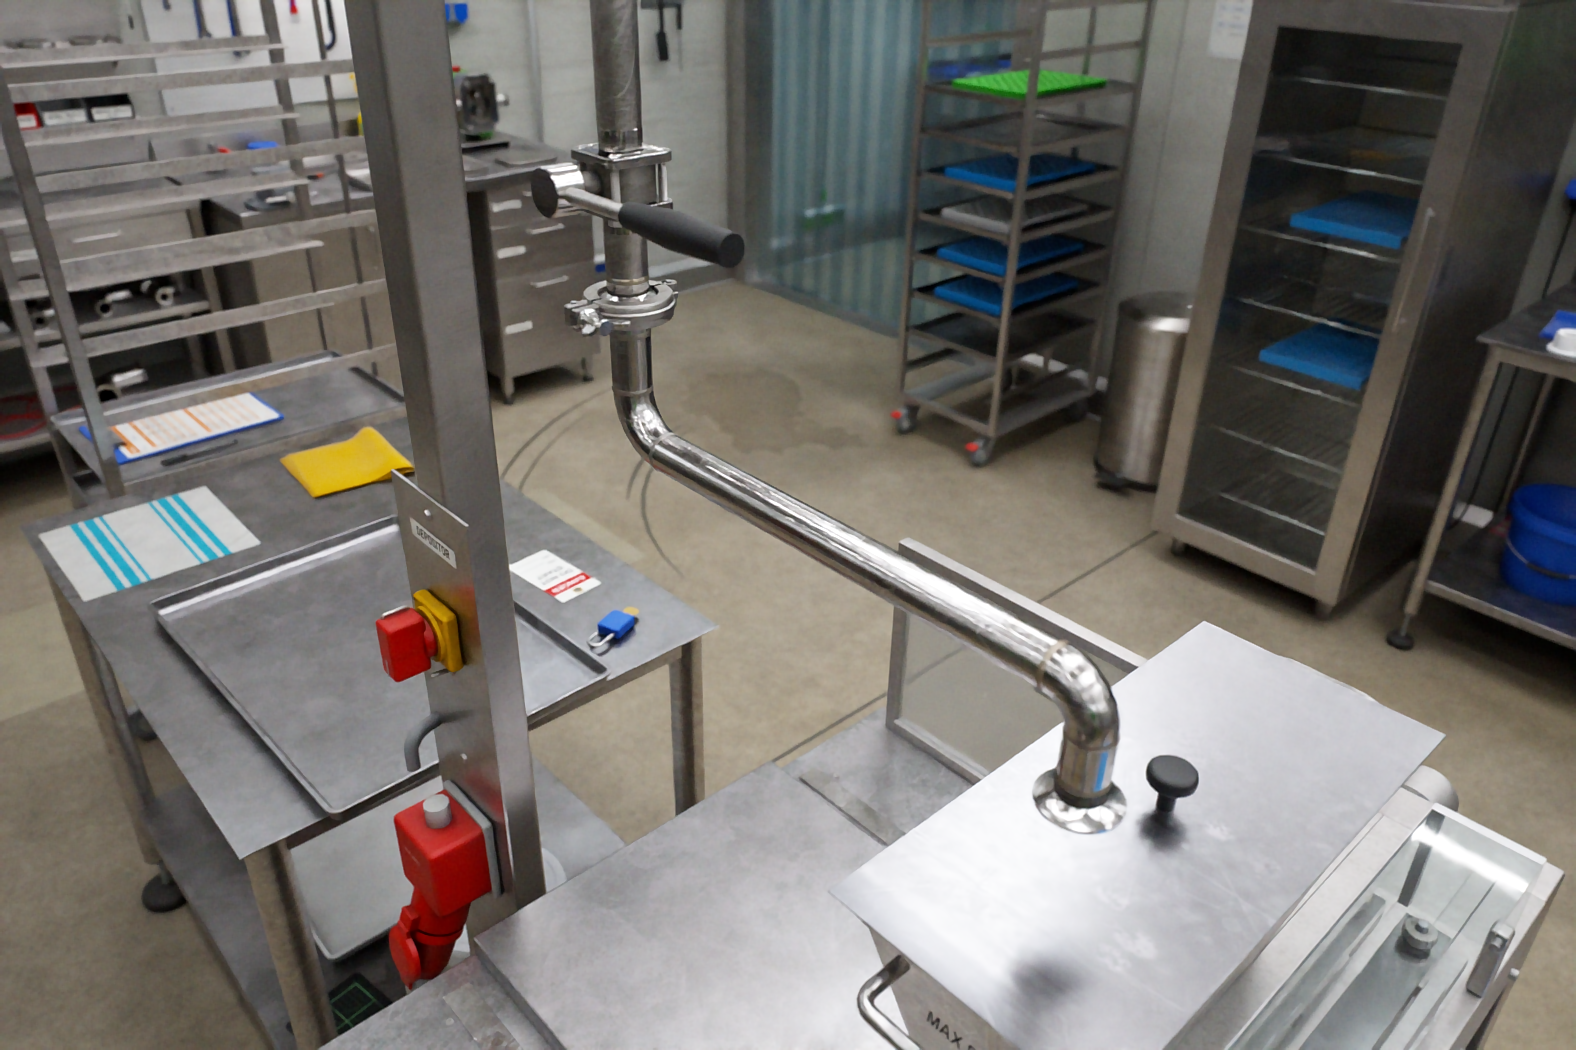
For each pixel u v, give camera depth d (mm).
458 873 1239
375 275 3917
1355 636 3238
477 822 1247
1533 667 3125
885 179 6559
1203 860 683
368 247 3864
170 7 3862
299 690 1559
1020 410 4243
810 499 3887
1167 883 667
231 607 1730
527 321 4395
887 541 3651
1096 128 4015
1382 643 3210
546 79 4908
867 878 666
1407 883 855
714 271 5875
